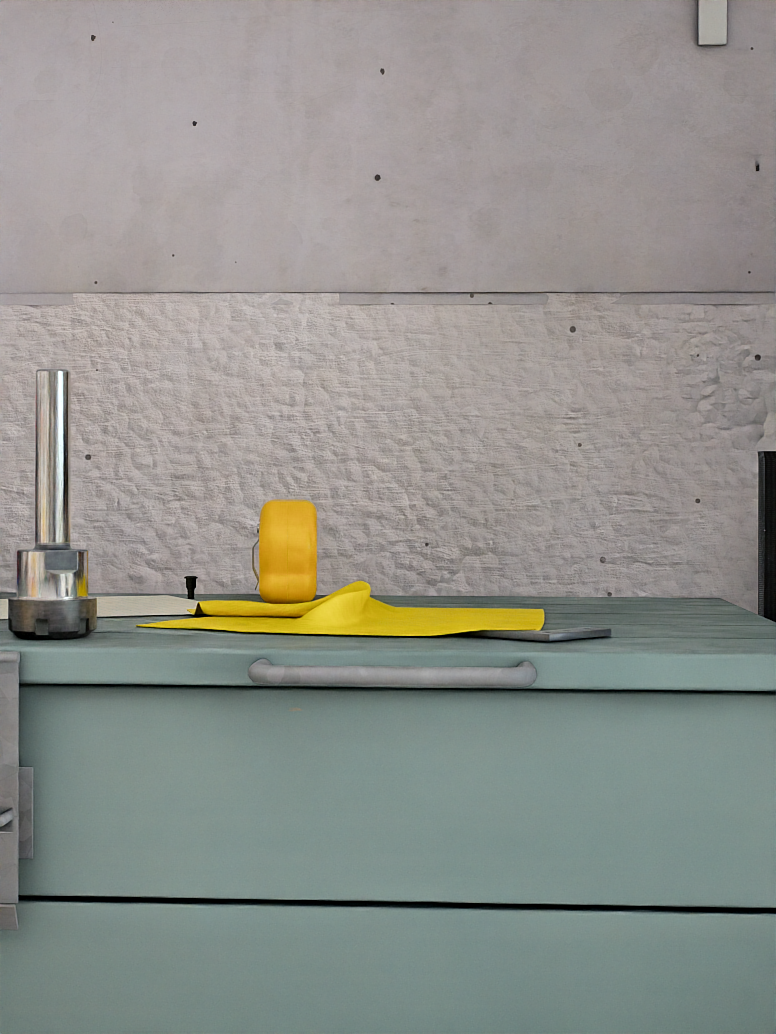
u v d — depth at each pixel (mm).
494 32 1519
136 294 1541
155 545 1544
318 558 1536
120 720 961
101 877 963
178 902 965
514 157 1519
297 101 1529
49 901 966
